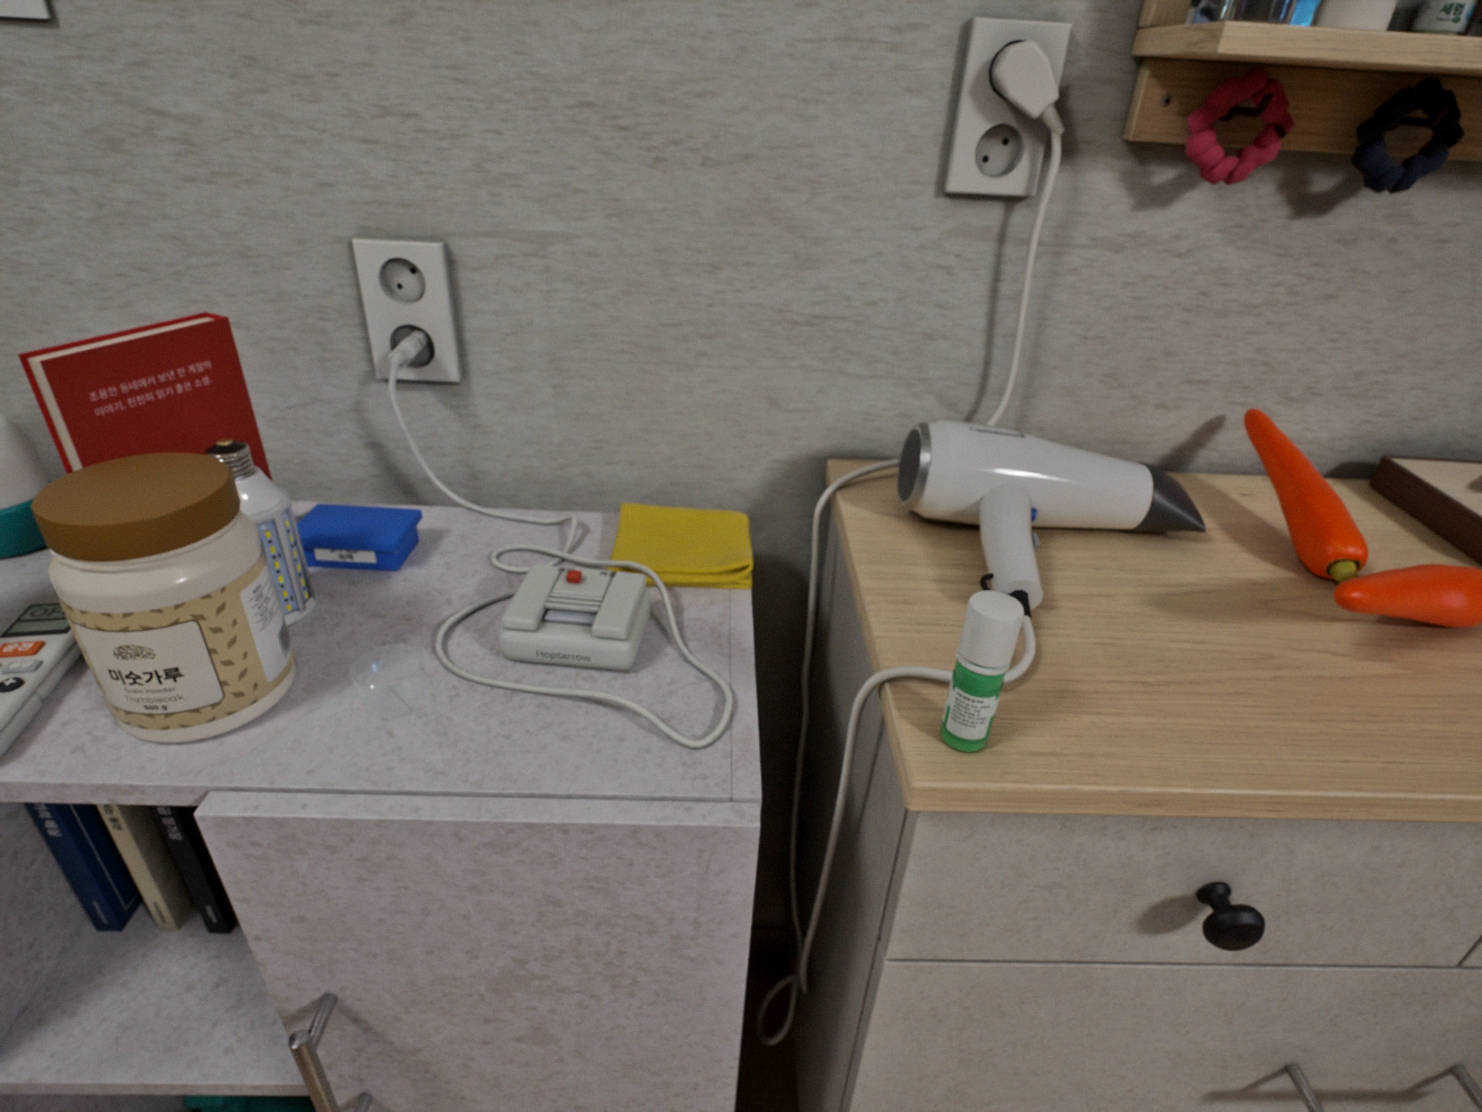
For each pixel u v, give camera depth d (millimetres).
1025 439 651
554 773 493
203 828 461
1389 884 502
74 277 703
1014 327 740
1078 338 747
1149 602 598
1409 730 491
